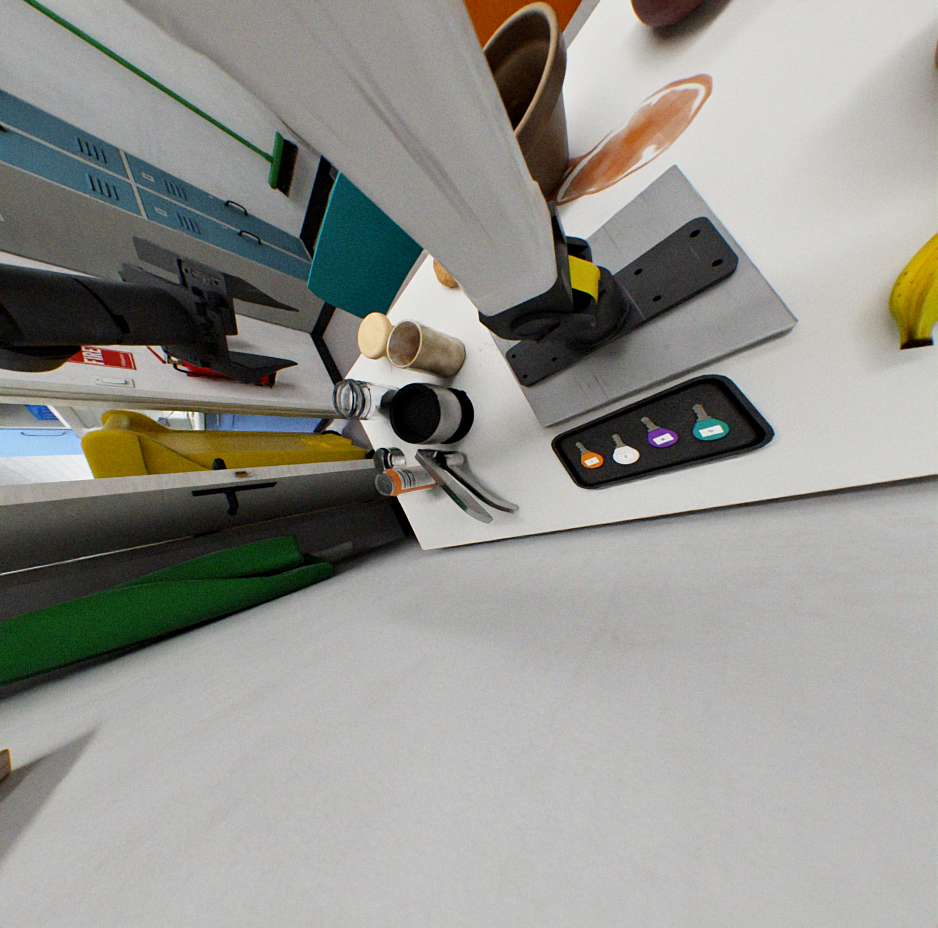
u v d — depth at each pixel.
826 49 0.174
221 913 0.073
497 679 0.132
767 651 0.102
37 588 0.838
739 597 0.139
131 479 0.453
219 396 1.452
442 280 0.391
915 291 0.155
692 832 0.061
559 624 0.164
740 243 0.214
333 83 0.075
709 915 0.050
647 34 0.225
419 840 0.076
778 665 0.095
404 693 0.143
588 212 0.276
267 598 0.630
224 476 0.540
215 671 0.266
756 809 0.062
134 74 1.153
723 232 0.209
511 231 0.132
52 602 0.843
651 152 0.237
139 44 1.094
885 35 0.161
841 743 0.069
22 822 0.132
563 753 0.087
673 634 0.126
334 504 1.421
